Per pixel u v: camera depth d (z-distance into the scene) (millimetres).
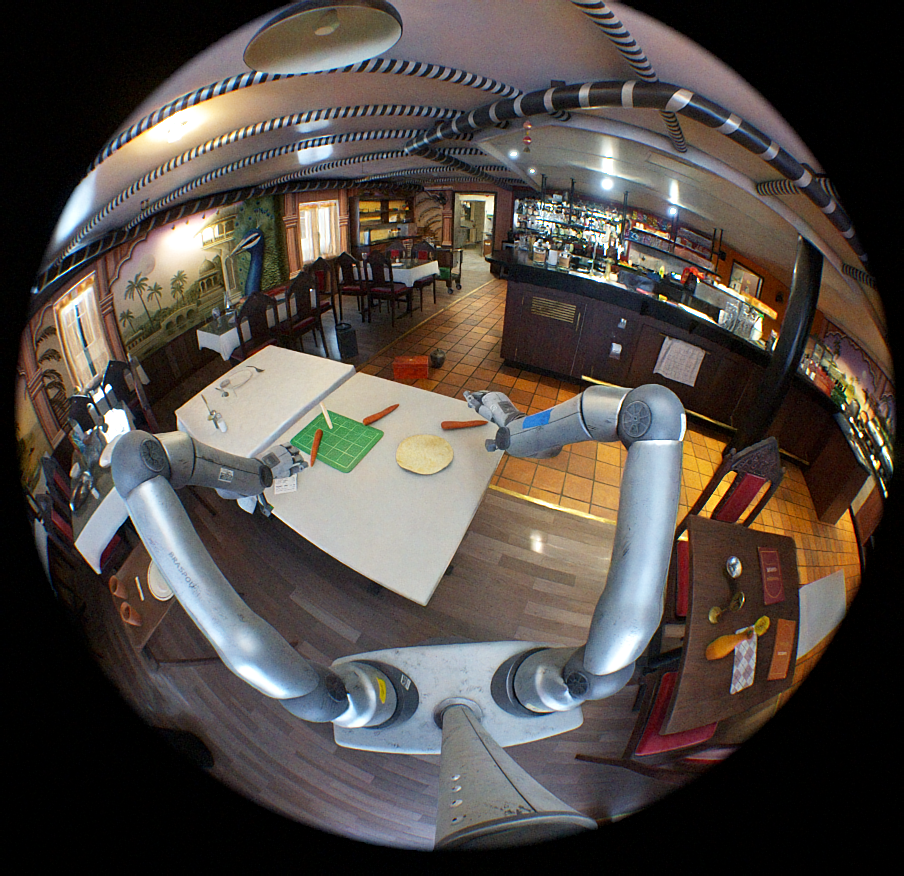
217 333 1926
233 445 920
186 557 185
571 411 405
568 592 1215
